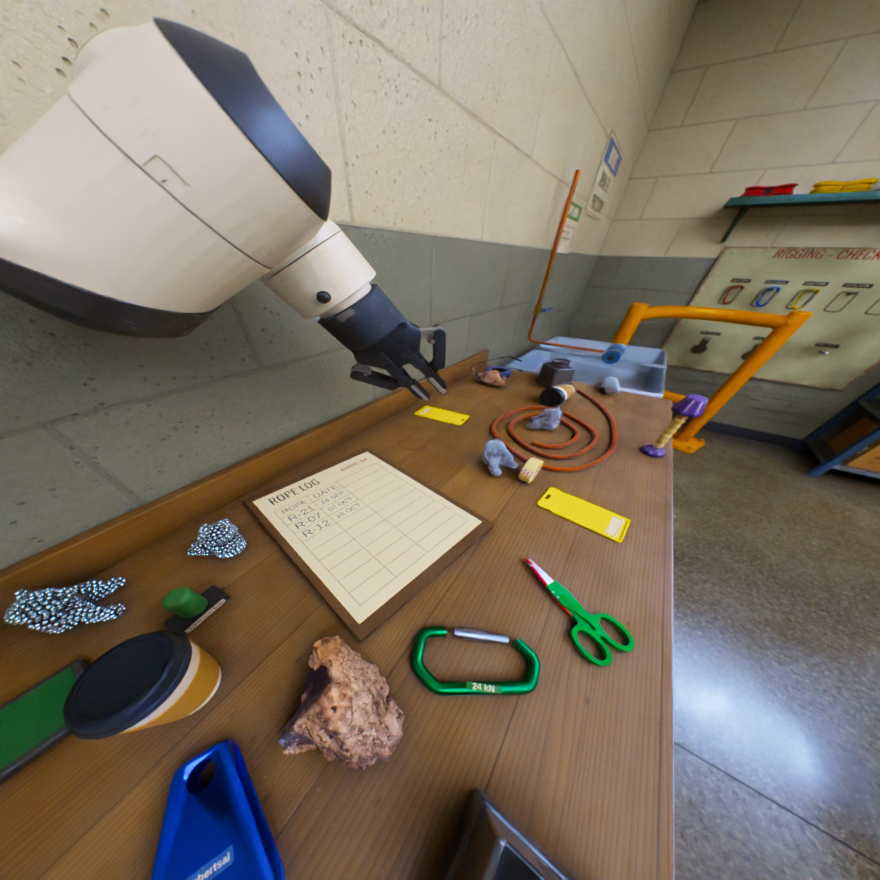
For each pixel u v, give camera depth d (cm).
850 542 134.4
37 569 30.5
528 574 36.8
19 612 26.2
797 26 118.1
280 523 41.5
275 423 48.7
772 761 74.2
